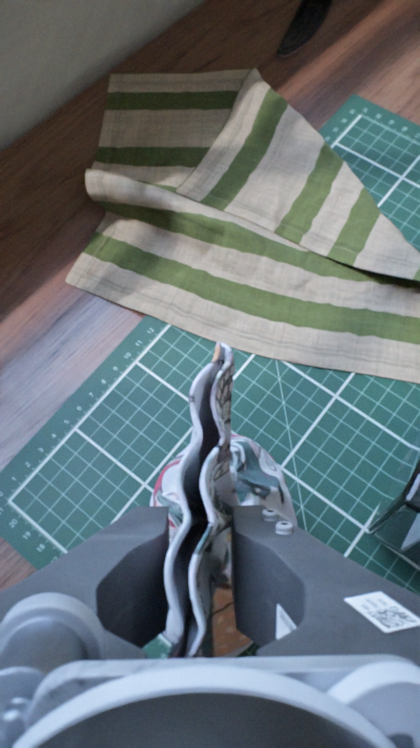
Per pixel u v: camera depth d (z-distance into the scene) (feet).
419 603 0.367
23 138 1.404
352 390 1.091
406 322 1.135
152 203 1.195
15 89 1.386
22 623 0.287
